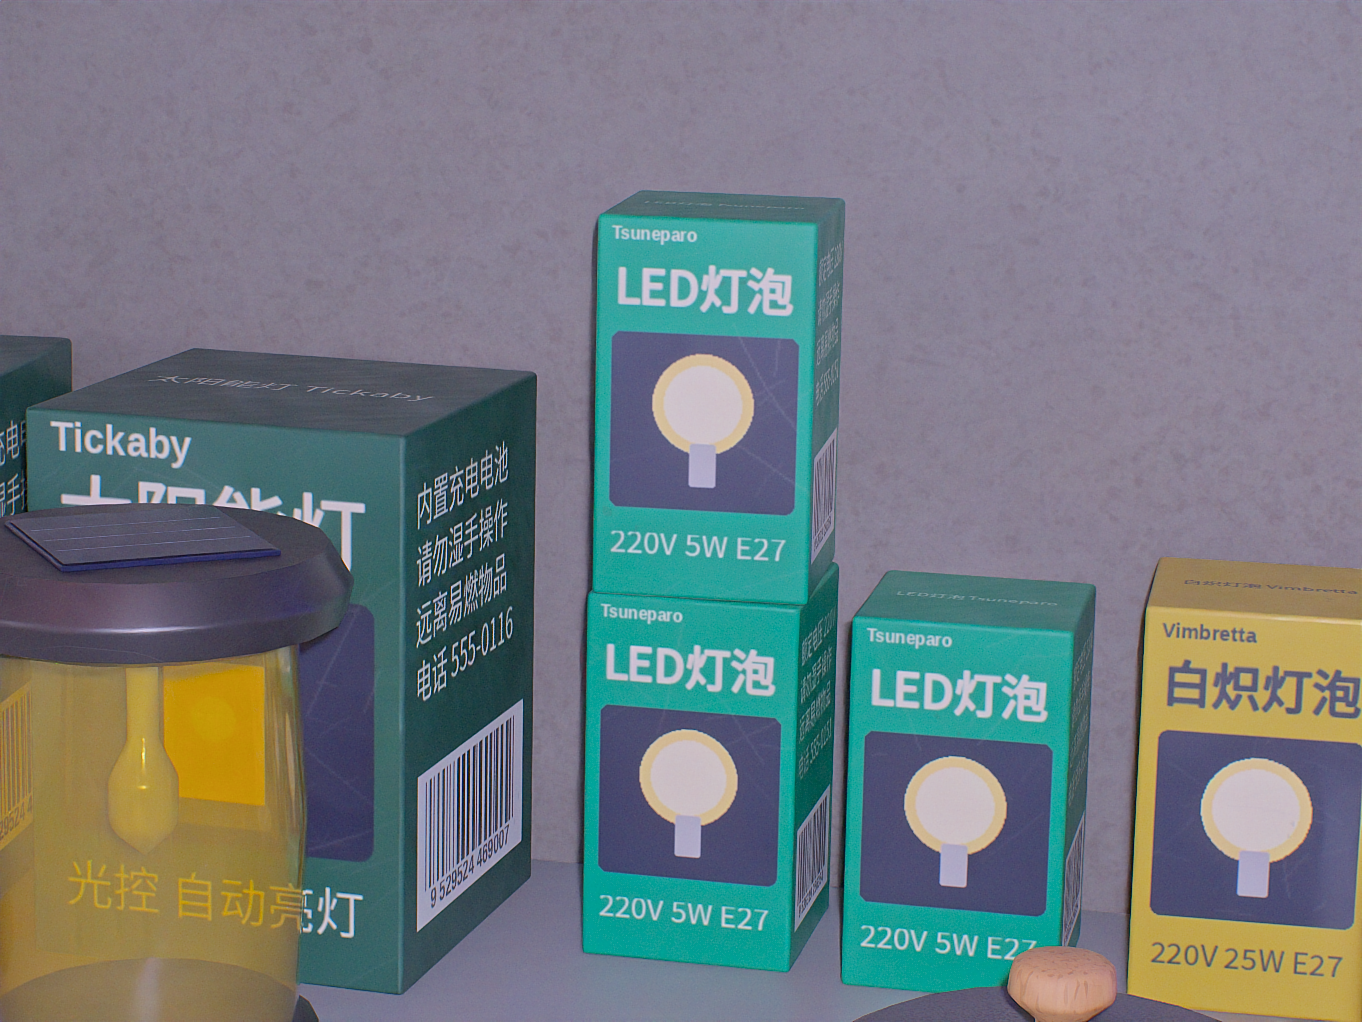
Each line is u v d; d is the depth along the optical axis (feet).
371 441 2.957
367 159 3.376
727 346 3.030
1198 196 3.199
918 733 3.041
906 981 3.089
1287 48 3.154
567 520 3.402
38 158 3.454
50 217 3.464
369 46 3.353
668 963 3.154
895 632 3.028
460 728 3.146
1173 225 3.209
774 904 3.120
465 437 3.098
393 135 3.365
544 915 3.280
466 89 3.339
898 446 3.310
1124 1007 2.739
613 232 3.027
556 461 3.392
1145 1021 2.709
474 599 3.156
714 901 3.133
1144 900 3.046
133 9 3.401
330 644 3.004
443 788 3.113
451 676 3.111
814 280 3.006
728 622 3.078
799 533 3.052
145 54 3.407
